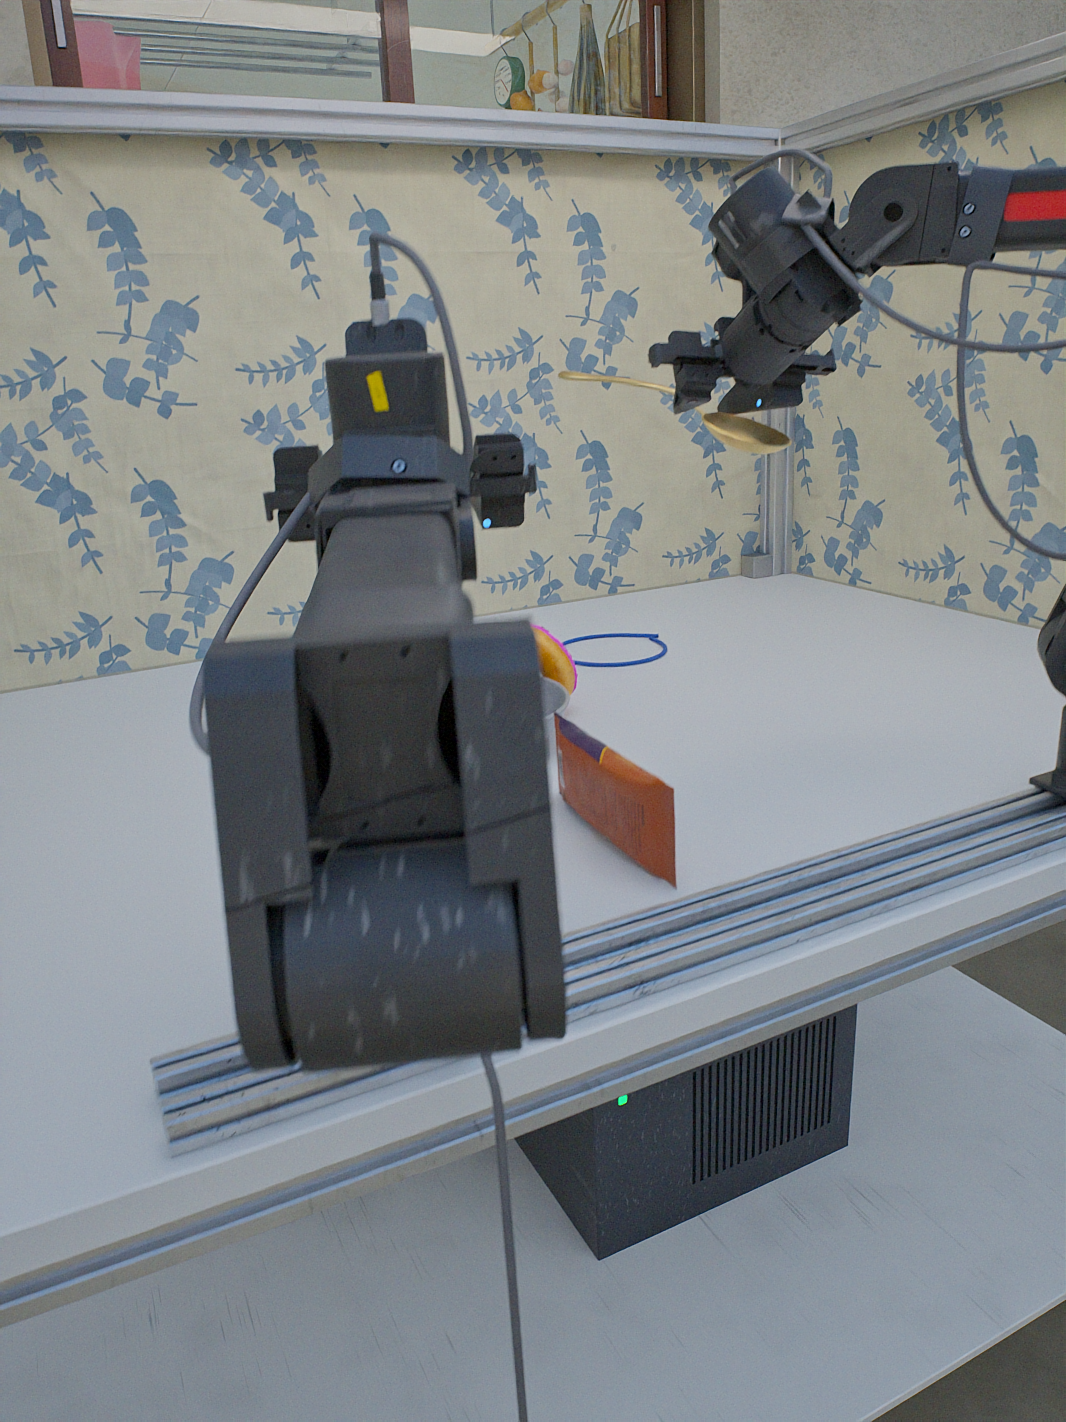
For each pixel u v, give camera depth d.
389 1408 0.924
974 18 1.849
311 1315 1.025
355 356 0.533
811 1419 0.893
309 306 1.327
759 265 0.724
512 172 1.398
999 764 0.895
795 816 0.816
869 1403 0.903
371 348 0.576
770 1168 1.157
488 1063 0.492
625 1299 1.025
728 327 0.811
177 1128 0.480
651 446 1.608
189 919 0.706
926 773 0.885
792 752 0.949
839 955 0.639
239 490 1.349
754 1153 1.137
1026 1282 1.014
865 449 1.541
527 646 0.261
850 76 1.760
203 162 1.228
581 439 1.551
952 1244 1.065
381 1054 0.265
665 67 1.721
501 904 0.263
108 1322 1.025
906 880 0.667
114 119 1.141
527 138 1.355
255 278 1.289
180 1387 0.952
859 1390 0.916
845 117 1.401
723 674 1.199
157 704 1.202
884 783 0.869
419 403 0.508
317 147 1.280
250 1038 0.258
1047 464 1.265
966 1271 1.031
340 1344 0.991
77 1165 0.481
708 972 0.608
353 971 0.255
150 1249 0.492
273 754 0.253
